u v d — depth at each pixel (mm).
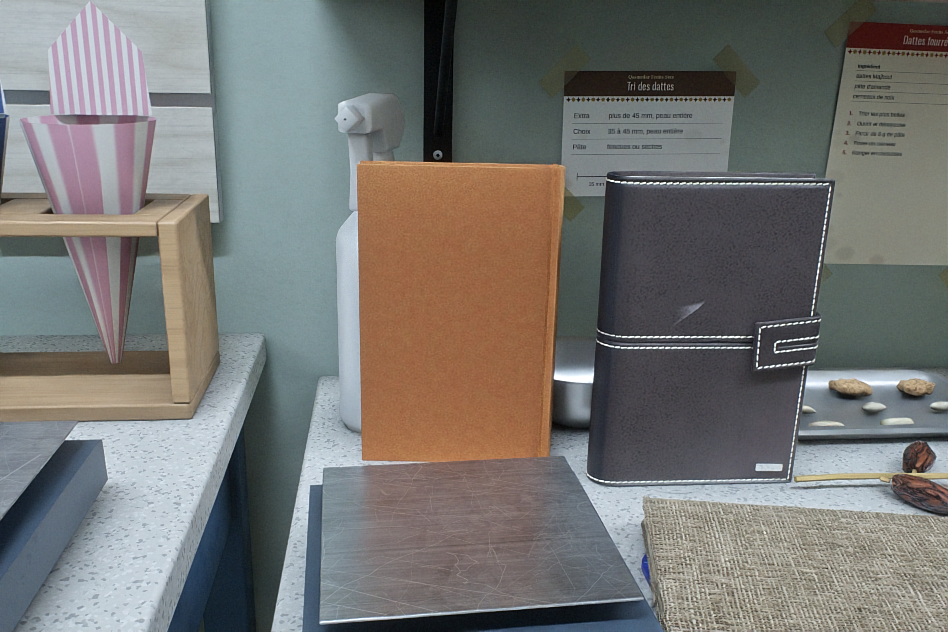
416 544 430
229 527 742
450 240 576
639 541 531
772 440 595
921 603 437
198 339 610
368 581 400
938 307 832
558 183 566
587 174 756
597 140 748
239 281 756
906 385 754
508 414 614
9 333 750
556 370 744
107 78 593
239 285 757
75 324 753
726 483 602
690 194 537
